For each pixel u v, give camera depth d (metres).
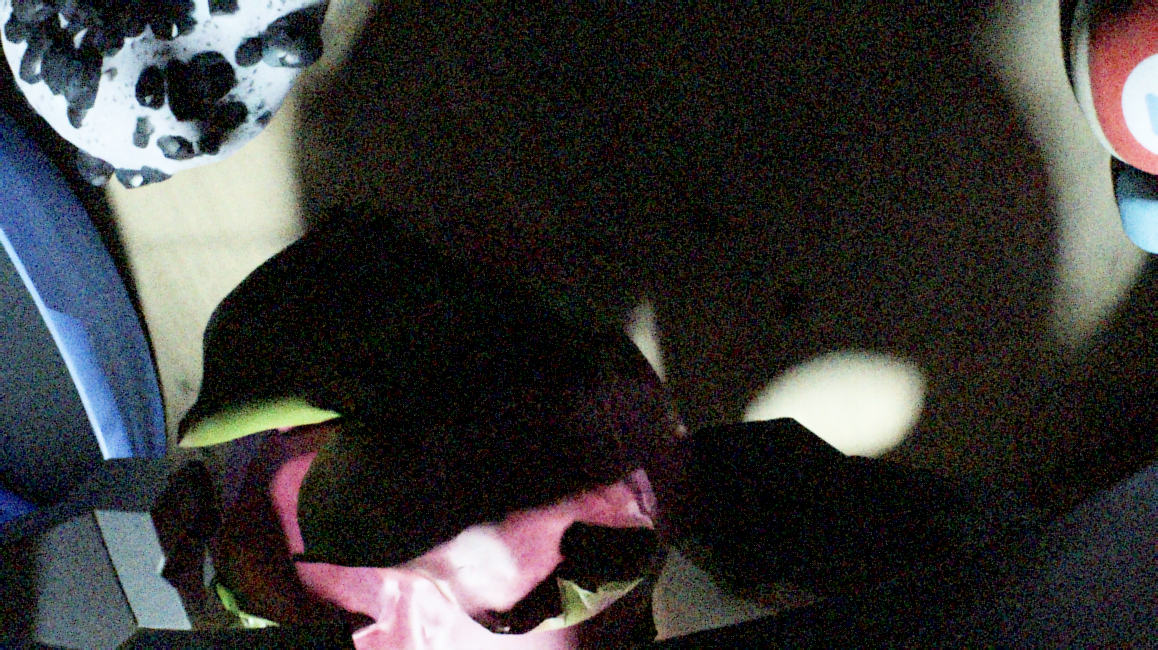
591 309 0.051
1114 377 0.139
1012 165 0.111
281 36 0.080
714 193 0.116
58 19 0.070
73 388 0.135
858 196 0.116
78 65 0.069
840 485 0.062
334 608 0.052
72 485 0.154
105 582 0.050
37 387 0.134
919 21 0.099
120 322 0.119
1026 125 0.107
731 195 0.117
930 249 0.121
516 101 0.108
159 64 0.074
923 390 0.139
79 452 0.146
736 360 0.134
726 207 0.118
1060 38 0.096
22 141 0.099
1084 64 0.088
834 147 0.112
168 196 0.115
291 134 0.110
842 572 0.063
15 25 0.065
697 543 0.162
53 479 0.154
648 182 0.116
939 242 0.120
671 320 0.129
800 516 0.067
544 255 0.057
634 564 0.053
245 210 0.117
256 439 0.069
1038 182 0.113
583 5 0.100
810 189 0.116
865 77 0.105
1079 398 0.142
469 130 0.111
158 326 0.130
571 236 0.121
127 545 0.052
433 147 0.112
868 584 0.060
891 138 0.110
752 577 0.069
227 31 0.075
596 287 0.126
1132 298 0.126
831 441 0.145
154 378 0.132
